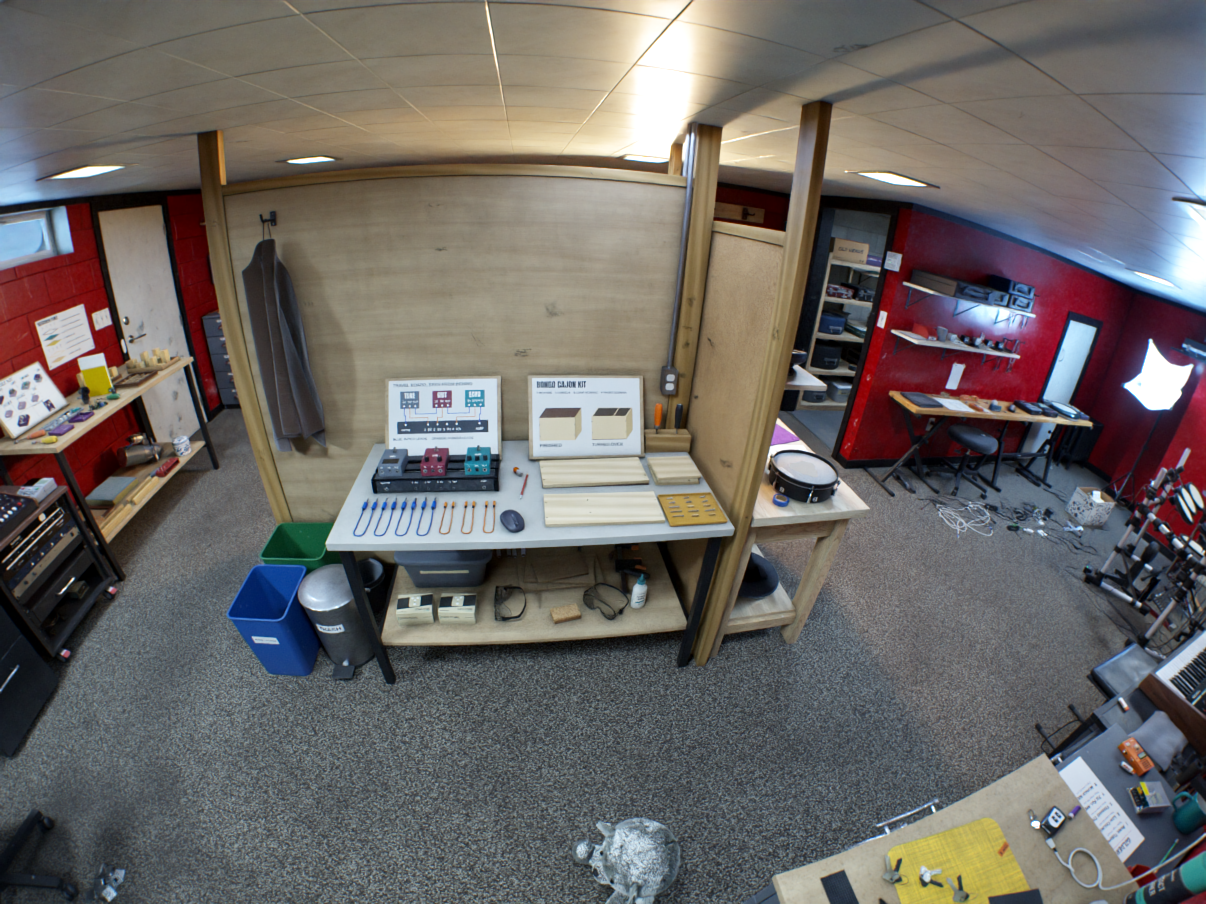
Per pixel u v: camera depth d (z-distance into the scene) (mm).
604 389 1856
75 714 1202
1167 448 2777
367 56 758
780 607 1973
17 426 1491
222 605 1902
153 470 2371
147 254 2565
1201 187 500
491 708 1678
